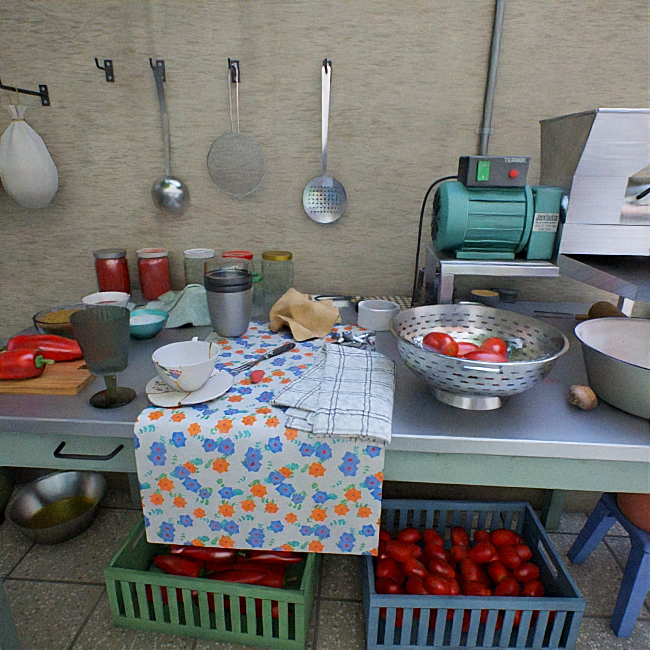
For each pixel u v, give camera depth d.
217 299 1.007
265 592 1.103
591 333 0.897
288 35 1.198
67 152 1.329
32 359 0.805
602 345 0.911
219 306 1.012
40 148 1.205
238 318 1.030
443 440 0.698
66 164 1.341
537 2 1.141
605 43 1.161
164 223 1.380
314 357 0.963
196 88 1.253
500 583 1.221
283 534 0.755
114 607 1.189
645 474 0.741
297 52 1.209
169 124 1.287
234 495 0.734
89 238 1.410
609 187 0.899
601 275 0.887
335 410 0.703
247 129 1.279
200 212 1.363
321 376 0.827
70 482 1.650
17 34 1.236
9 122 1.311
